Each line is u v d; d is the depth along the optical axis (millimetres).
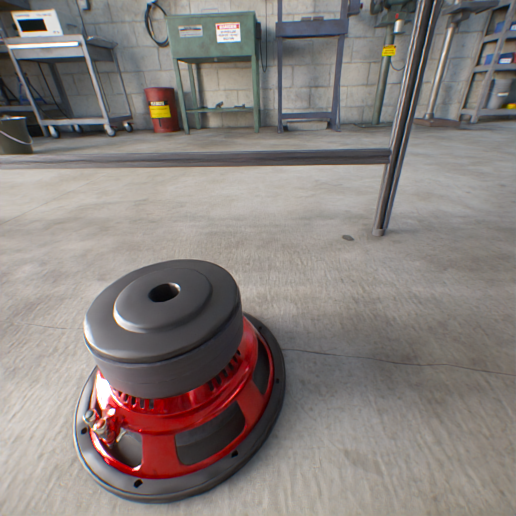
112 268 608
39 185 1228
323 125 2681
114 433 264
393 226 749
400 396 334
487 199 903
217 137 2451
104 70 2905
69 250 687
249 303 492
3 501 258
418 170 1250
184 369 241
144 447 257
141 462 280
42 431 311
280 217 829
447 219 777
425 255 614
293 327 438
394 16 2332
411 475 265
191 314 261
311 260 611
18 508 253
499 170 1205
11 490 265
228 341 270
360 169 1301
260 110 2974
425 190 1003
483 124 2652
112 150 2005
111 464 271
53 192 1128
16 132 1824
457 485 257
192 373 248
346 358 384
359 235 709
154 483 256
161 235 746
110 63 2869
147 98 2769
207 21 2215
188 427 259
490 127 2446
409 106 552
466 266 571
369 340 410
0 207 985
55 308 496
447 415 312
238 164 632
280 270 581
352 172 1258
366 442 291
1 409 335
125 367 227
